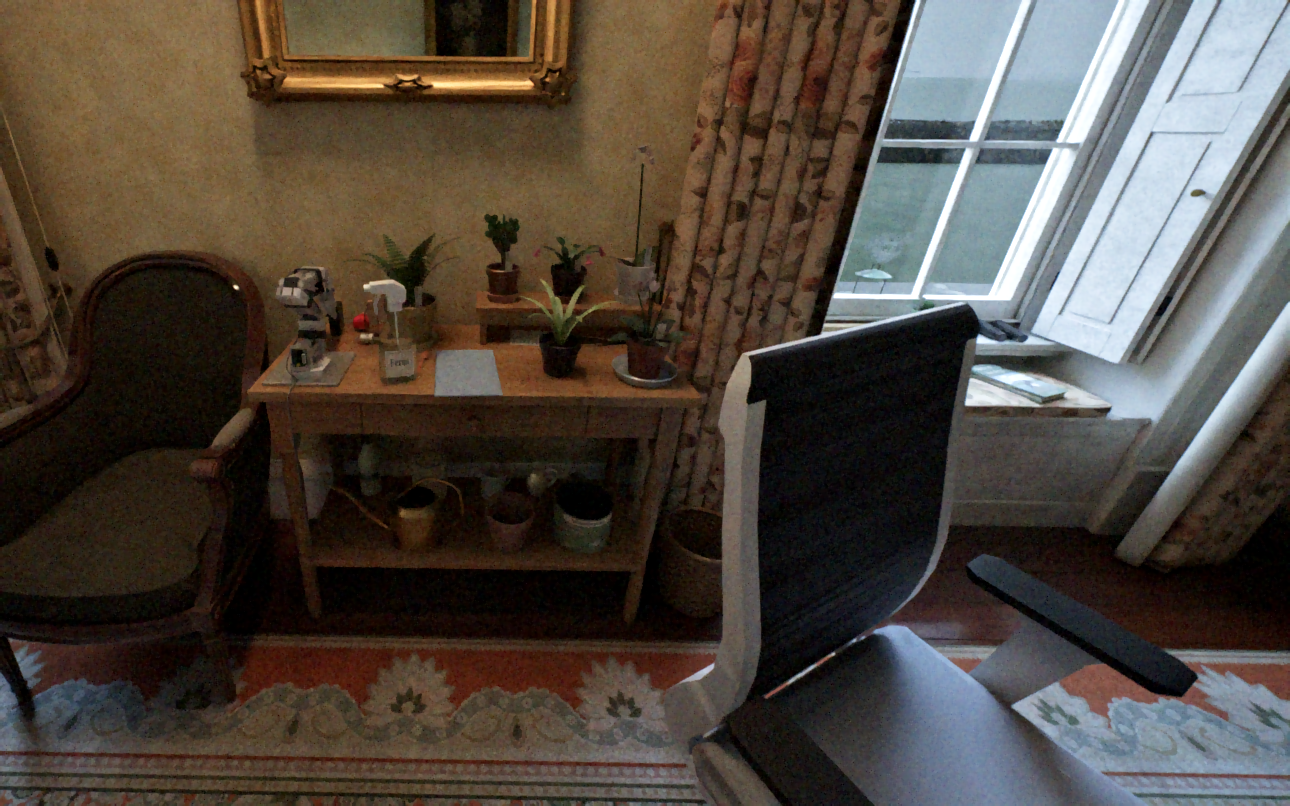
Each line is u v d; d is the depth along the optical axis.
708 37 1.189
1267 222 1.362
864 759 0.677
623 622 1.406
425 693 1.219
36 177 1.334
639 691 1.228
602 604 1.459
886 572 0.727
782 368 0.552
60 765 1.074
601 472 1.685
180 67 1.226
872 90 1.054
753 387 0.534
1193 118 1.440
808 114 1.087
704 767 0.693
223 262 1.358
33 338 1.358
